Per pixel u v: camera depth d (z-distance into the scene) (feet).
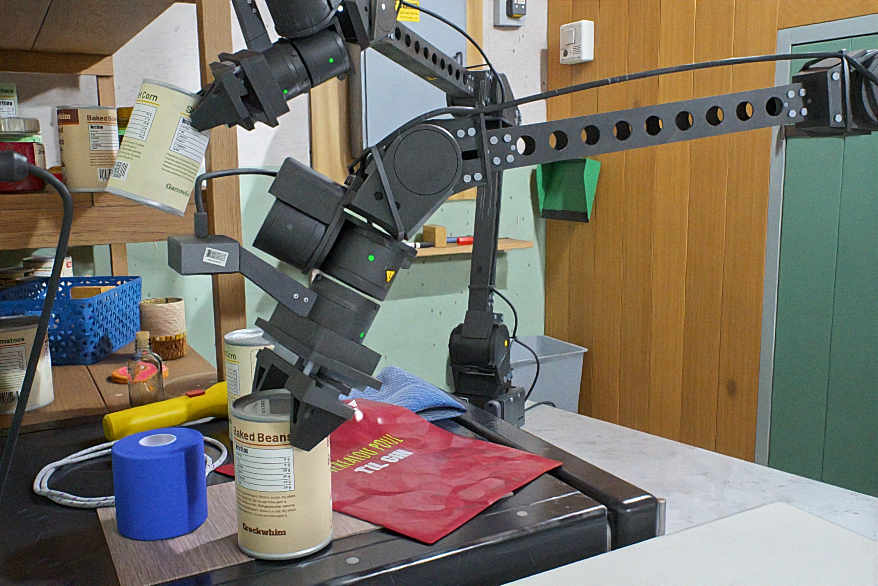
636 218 8.246
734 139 7.083
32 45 6.123
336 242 2.084
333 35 2.680
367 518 2.243
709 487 3.679
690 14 7.392
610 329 8.750
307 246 2.010
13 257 6.965
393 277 2.110
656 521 2.445
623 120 2.159
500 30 8.968
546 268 9.670
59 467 2.677
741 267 7.139
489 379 4.341
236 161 3.673
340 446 2.793
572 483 2.573
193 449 2.169
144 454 2.112
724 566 1.924
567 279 9.332
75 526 2.245
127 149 2.506
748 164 6.977
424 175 1.989
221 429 3.036
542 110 9.380
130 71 7.211
